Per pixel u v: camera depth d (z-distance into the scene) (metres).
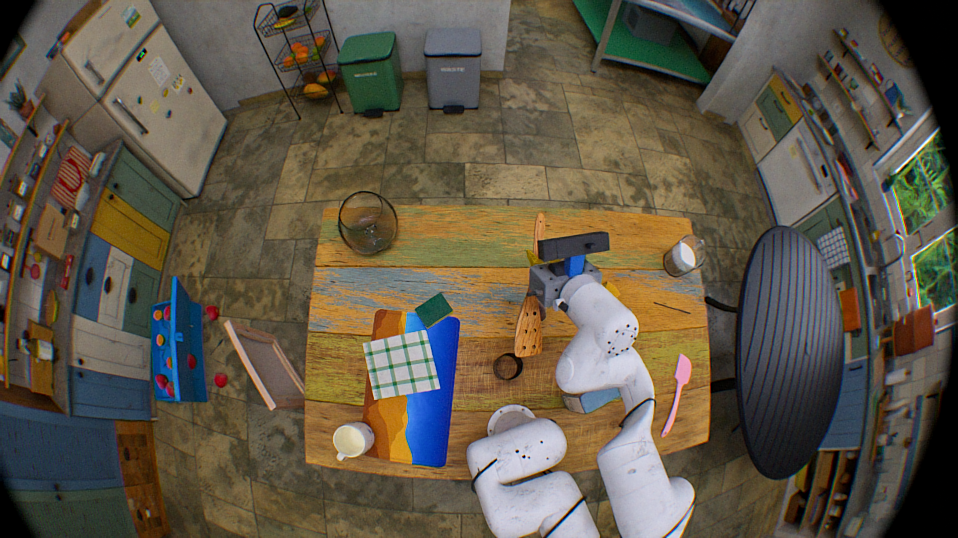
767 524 1.073
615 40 2.076
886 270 0.673
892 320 0.566
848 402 0.754
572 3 2.638
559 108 2.079
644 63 2.011
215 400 1.508
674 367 0.828
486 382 0.835
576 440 0.781
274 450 1.440
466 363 0.850
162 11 0.992
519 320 0.686
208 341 1.614
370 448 0.733
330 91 2.168
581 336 0.467
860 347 0.751
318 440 0.784
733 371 1.518
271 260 1.764
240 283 1.724
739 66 1.504
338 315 0.889
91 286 0.967
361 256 0.939
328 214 0.982
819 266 0.965
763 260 0.978
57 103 0.505
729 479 1.292
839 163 1.009
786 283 0.944
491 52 1.946
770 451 0.733
